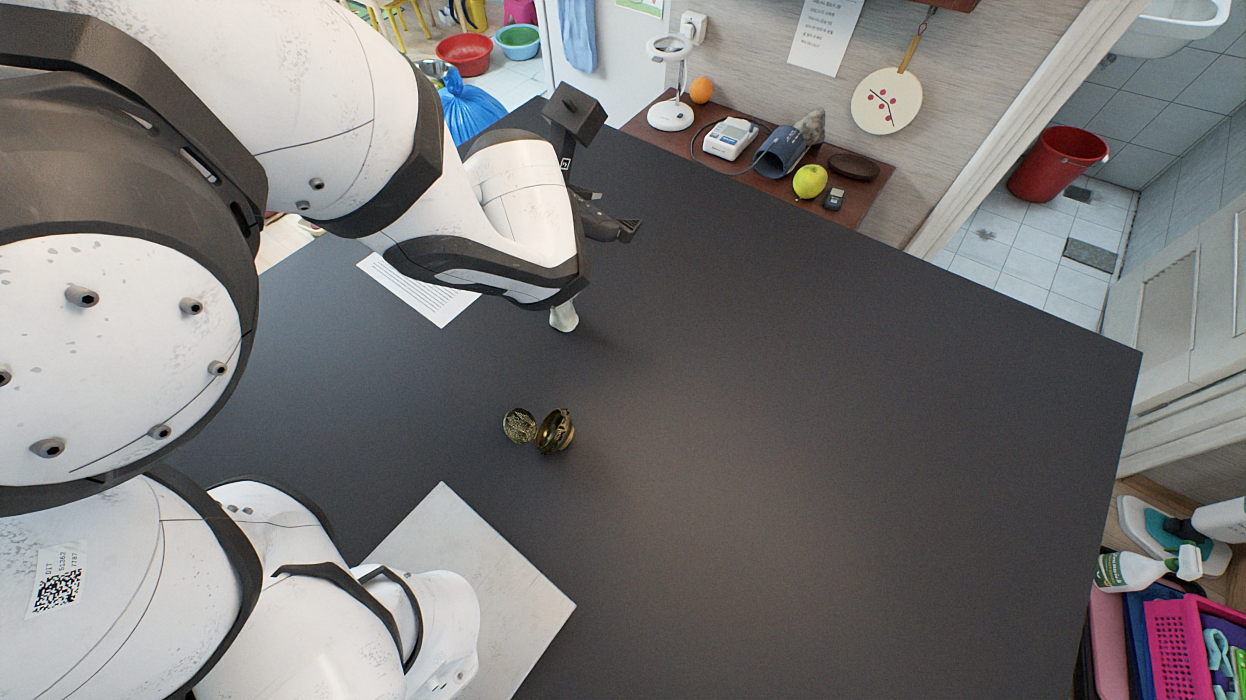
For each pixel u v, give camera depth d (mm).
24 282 98
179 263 125
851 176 1303
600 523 722
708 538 706
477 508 740
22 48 118
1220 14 1716
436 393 854
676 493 744
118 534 192
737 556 691
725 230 1064
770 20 1288
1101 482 736
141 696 218
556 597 656
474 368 881
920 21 1099
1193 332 1474
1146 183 2346
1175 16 1867
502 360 889
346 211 252
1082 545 688
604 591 671
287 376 883
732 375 858
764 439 789
